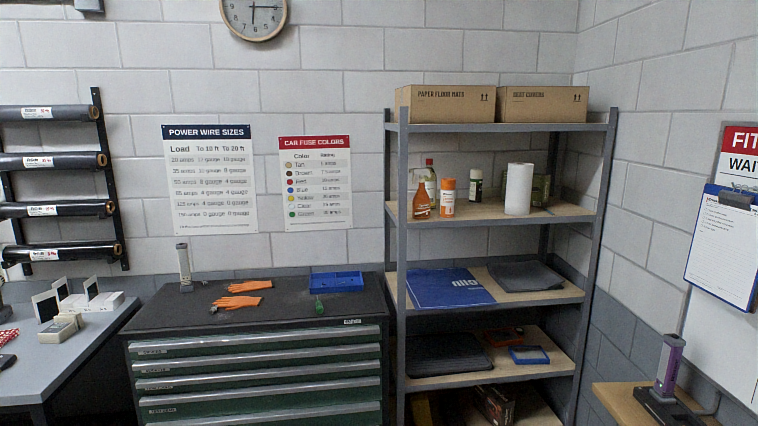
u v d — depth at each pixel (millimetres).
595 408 1883
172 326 1585
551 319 2359
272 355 1621
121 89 1792
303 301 1799
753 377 1067
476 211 1848
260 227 2037
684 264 1333
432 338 2228
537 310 2388
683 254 1338
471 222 1705
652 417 1213
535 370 1976
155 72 1795
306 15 1825
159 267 2015
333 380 1719
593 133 1890
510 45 1989
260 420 1688
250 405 1698
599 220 1789
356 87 1935
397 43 1911
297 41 1847
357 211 2089
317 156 1984
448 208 1705
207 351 1609
